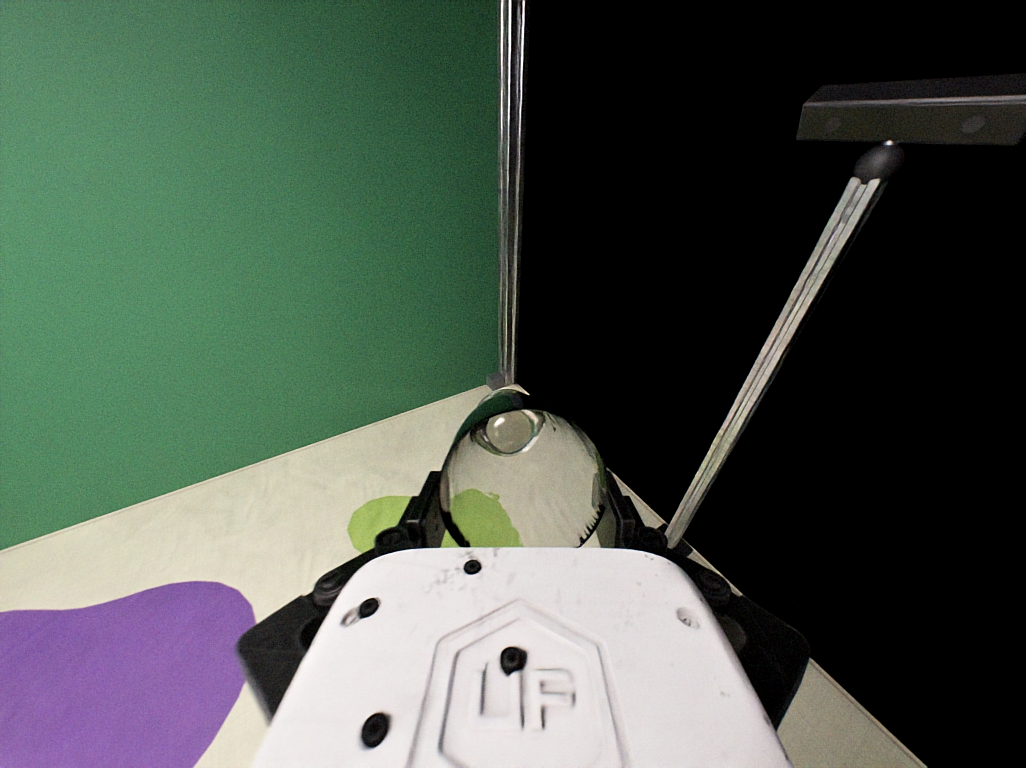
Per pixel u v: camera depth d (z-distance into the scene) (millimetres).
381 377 767
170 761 372
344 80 490
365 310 672
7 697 409
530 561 97
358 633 78
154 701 411
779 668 90
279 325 604
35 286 432
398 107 539
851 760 388
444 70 547
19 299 430
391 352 749
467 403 889
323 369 687
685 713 63
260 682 87
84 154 401
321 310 629
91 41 367
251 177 489
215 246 505
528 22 542
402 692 66
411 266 678
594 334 818
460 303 781
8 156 375
